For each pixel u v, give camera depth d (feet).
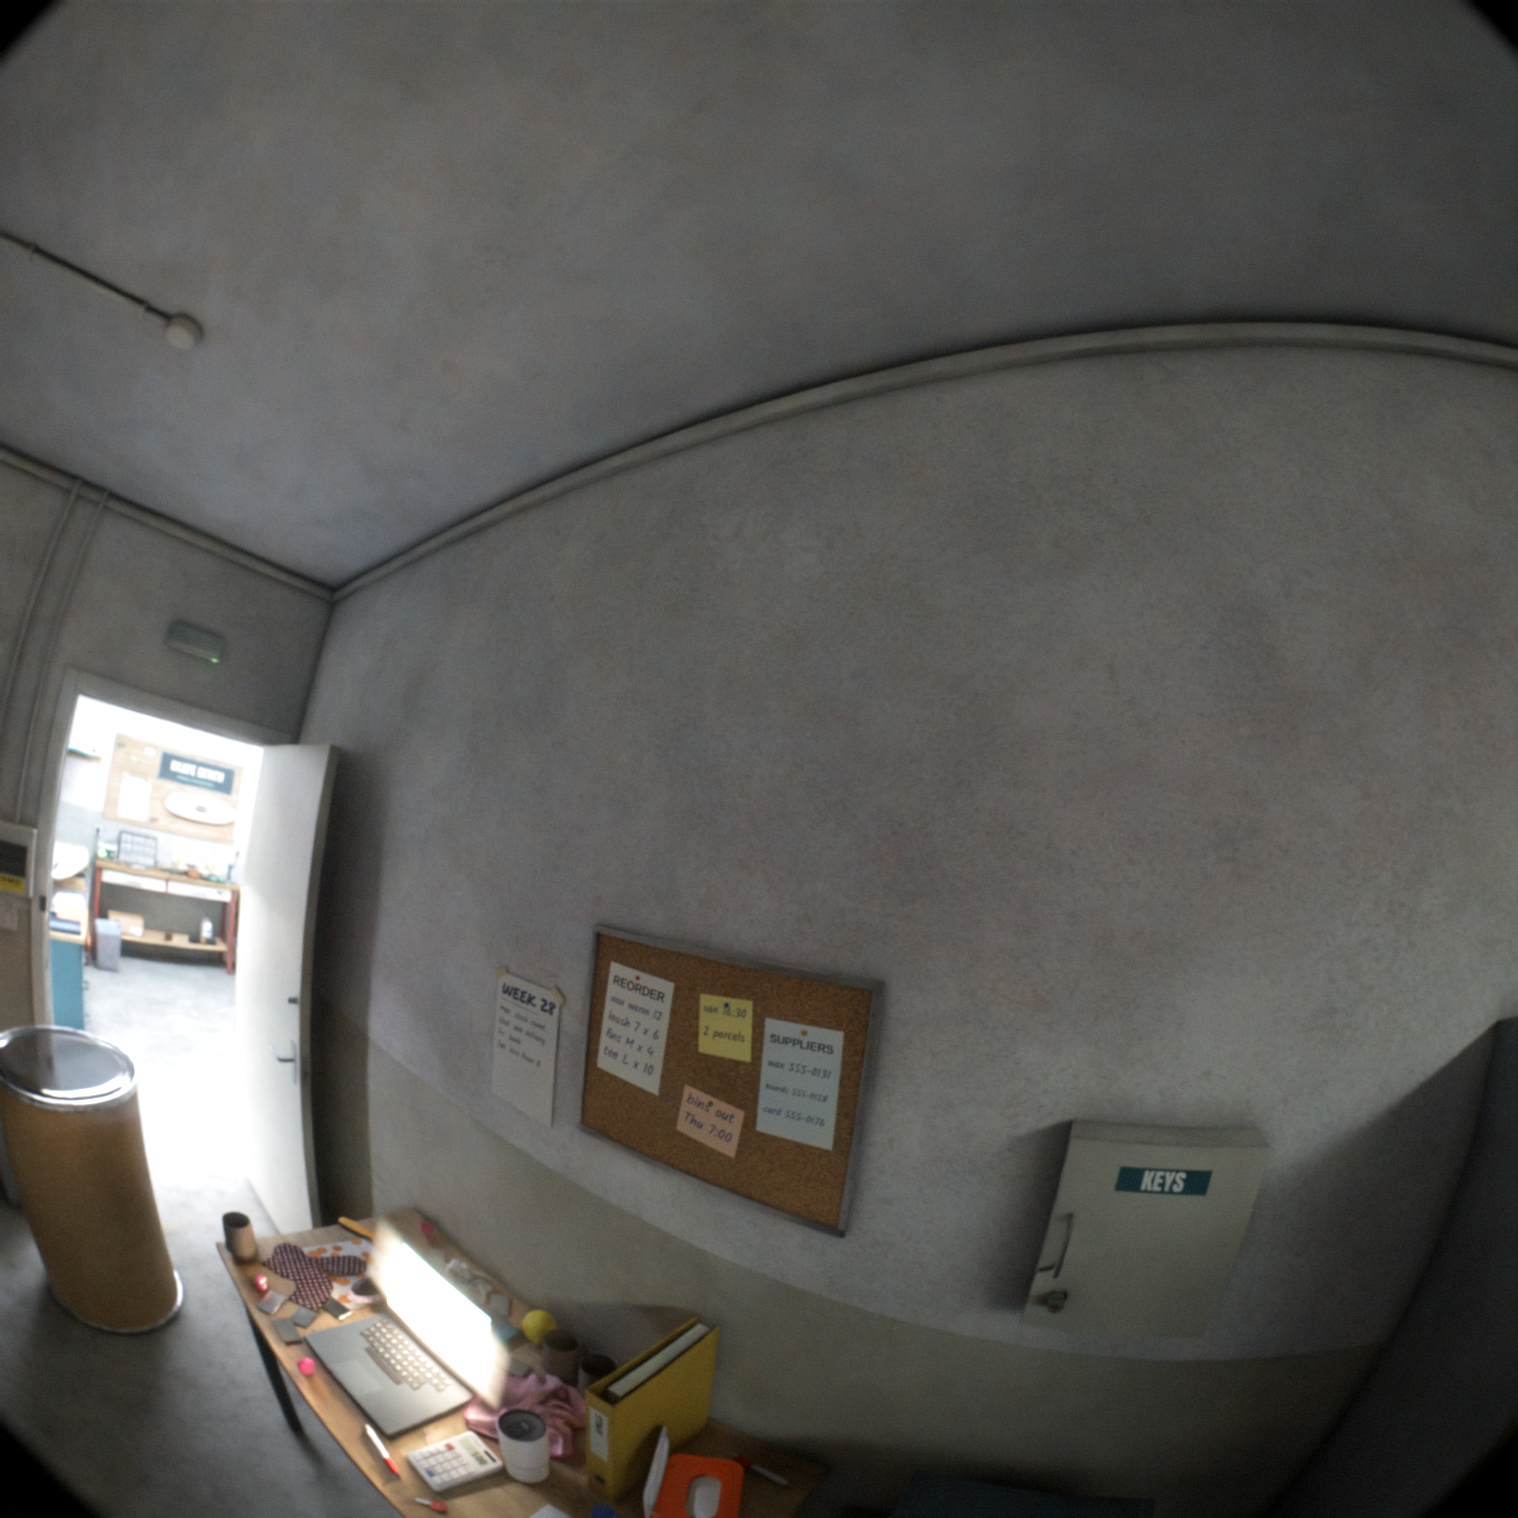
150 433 3.675
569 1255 3.127
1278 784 1.983
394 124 1.645
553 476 5.053
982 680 2.786
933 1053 2.474
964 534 3.000
